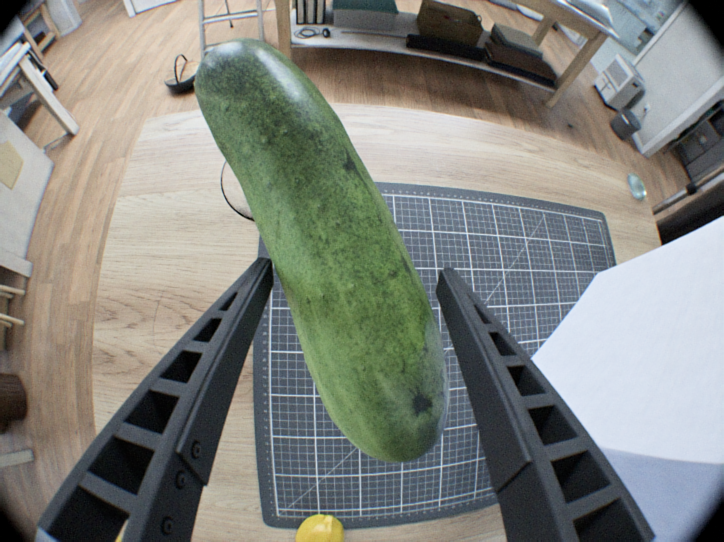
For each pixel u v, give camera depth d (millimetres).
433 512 298
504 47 1520
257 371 326
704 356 102
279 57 81
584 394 207
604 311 296
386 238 85
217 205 375
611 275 357
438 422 88
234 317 68
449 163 429
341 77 1614
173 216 365
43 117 1382
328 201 80
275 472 296
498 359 60
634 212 473
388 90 1618
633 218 467
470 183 424
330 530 246
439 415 88
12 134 777
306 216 81
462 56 1530
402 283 85
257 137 78
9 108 1097
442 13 1584
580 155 485
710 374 87
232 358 63
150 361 314
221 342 60
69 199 1240
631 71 1504
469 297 84
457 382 345
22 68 590
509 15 2277
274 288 353
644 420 121
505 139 461
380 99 1589
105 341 310
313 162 79
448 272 97
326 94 1561
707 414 71
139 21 1769
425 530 292
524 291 386
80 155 1320
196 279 348
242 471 294
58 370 999
